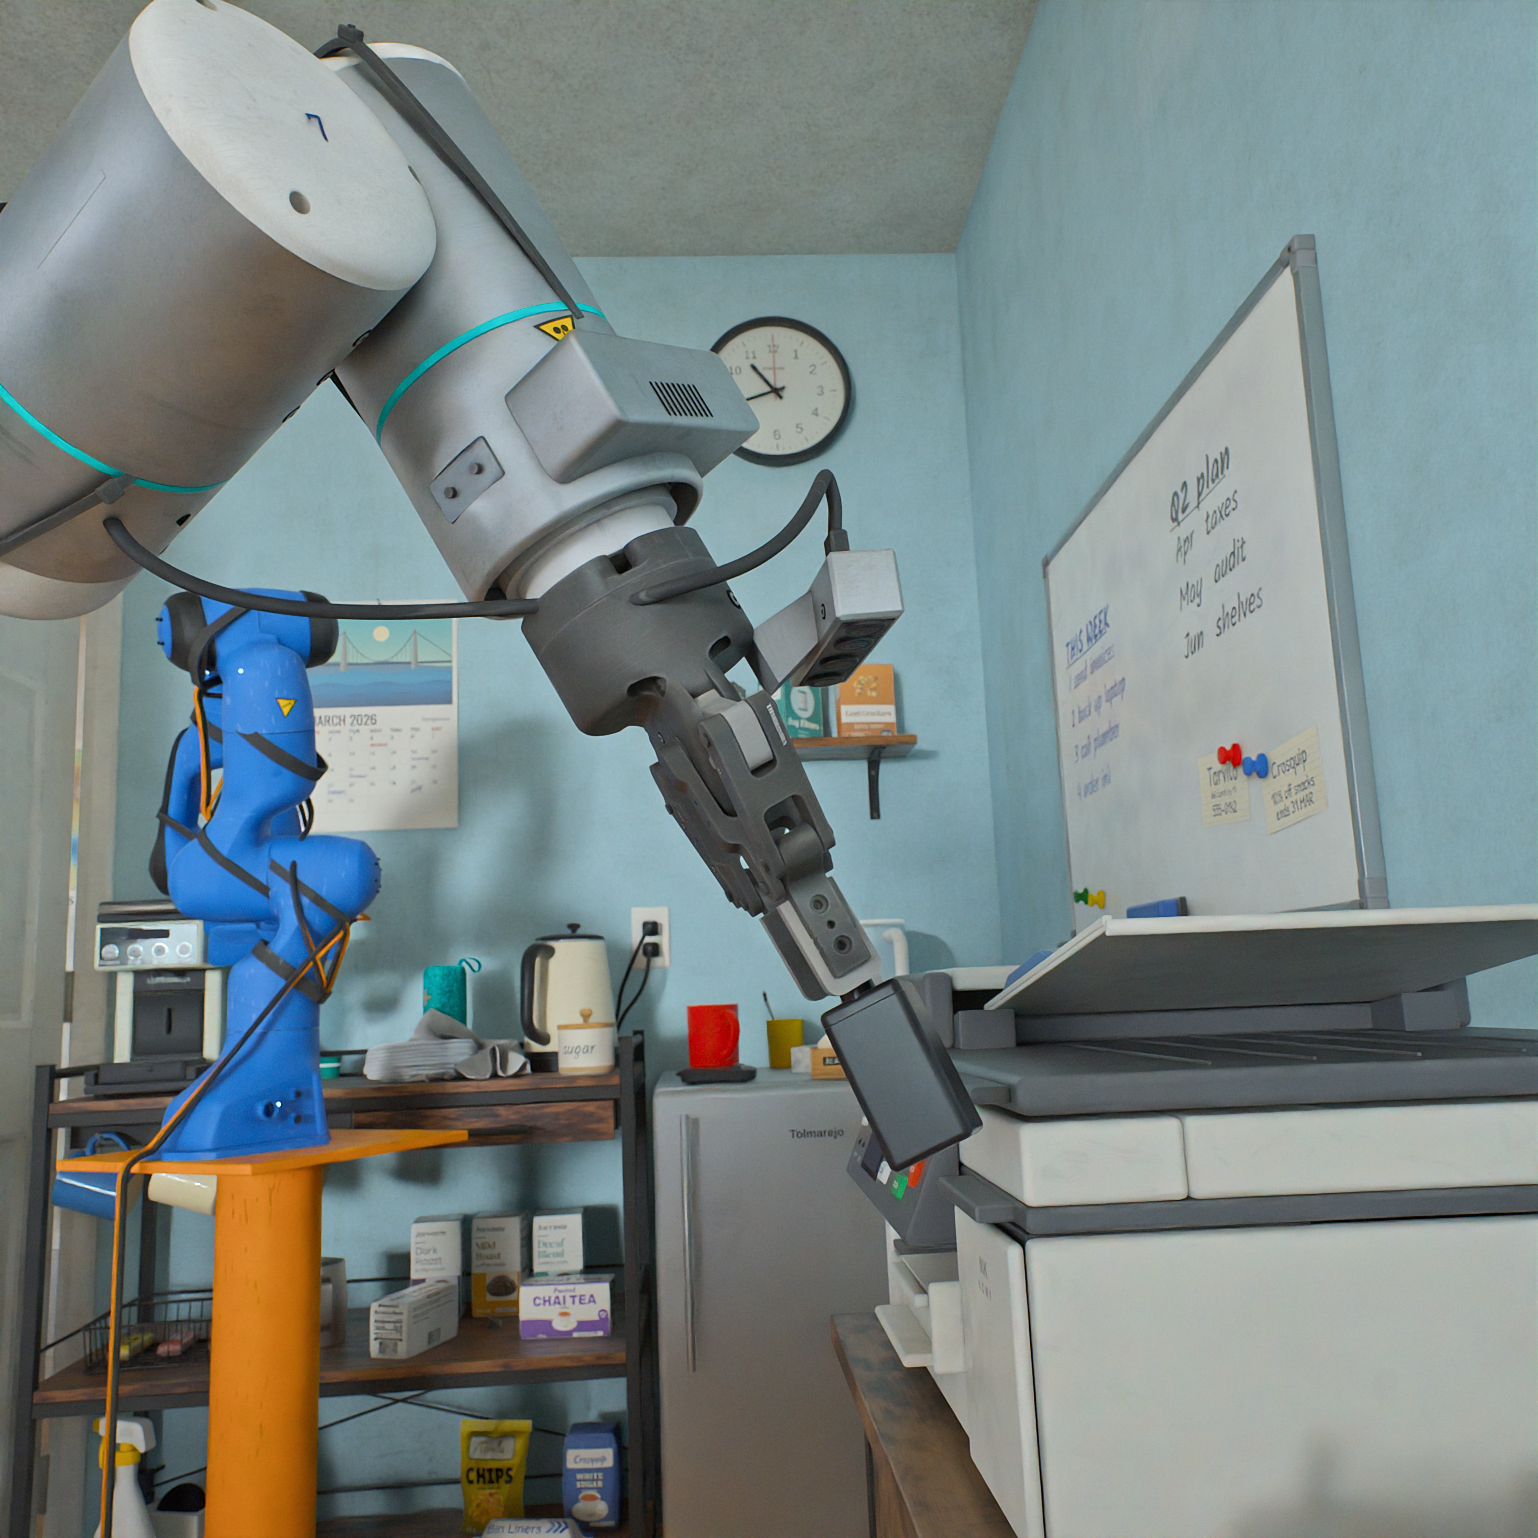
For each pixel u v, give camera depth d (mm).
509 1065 2101
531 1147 2442
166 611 1713
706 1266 1923
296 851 1725
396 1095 2010
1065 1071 564
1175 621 1541
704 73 2208
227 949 2090
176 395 426
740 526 2653
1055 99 2012
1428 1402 528
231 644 1713
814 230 2668
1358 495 1145
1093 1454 518
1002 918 2532
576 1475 2190
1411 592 1067
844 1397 1905
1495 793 965
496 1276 2242
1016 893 2414
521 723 2566
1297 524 1228
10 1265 2239
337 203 403
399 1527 2241
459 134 486
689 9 2066
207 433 444
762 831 442
